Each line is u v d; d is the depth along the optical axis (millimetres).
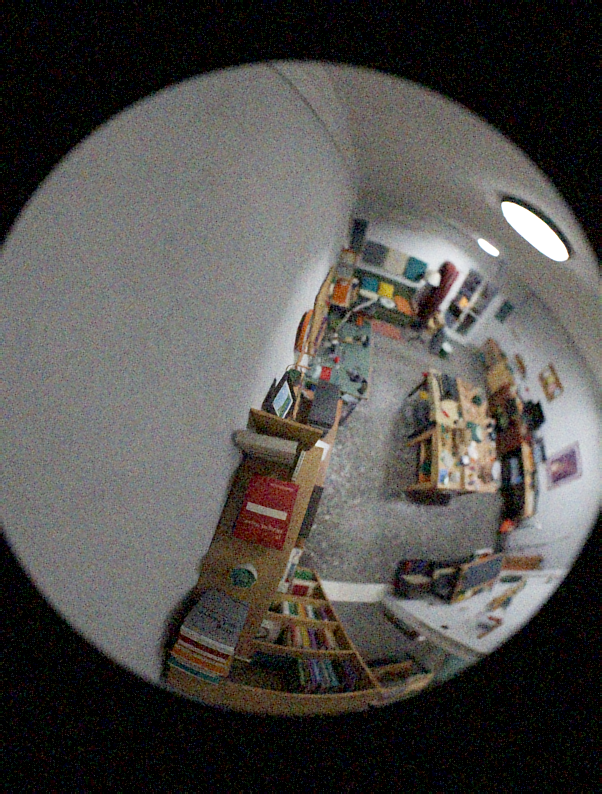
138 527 152
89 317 75
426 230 2408
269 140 114
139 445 163
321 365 1958
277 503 489
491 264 2065
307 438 597
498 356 2973
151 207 75
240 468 617
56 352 53
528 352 2066
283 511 477
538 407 1520
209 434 341
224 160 97
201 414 295
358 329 2288
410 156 269
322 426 1364
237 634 173
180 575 255
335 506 1979
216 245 185
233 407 427
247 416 549
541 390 1601
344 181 724
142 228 82
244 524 445
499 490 1850
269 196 223
